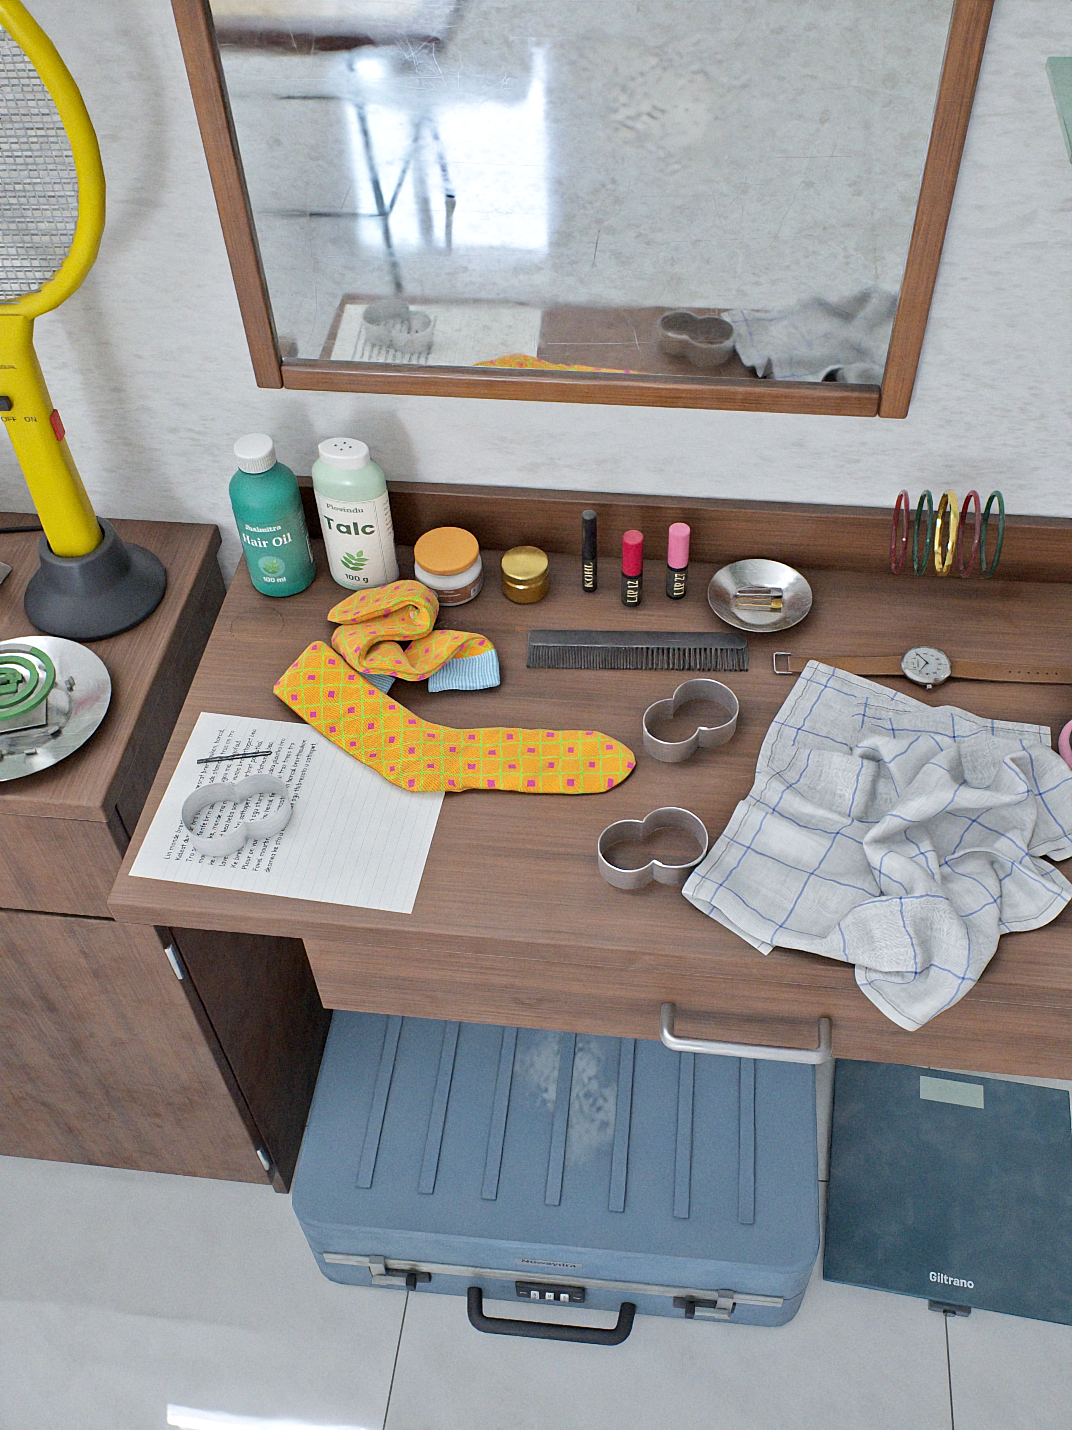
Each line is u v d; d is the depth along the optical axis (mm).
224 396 1108
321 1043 1736
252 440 1061
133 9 880
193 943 1239
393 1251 1444
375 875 960
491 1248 1406
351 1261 1475
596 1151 1456
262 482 1067
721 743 1025
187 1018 1265
